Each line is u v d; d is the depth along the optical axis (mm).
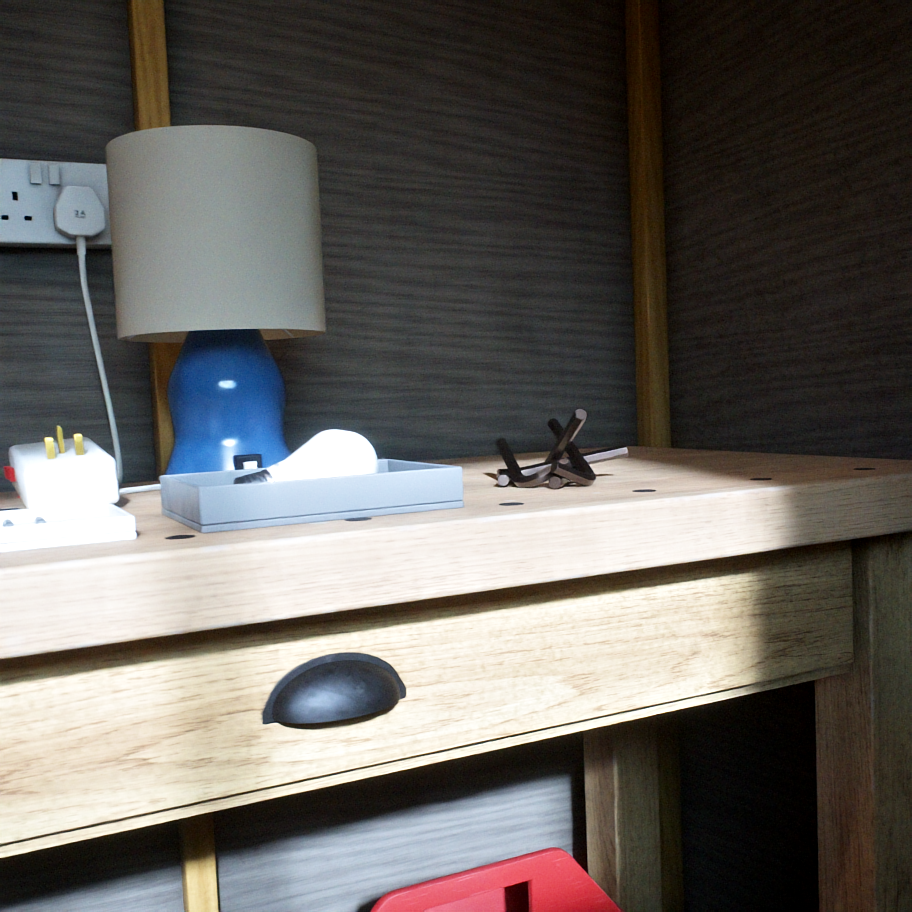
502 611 755
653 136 1411
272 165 883
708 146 1336
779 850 1307
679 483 854
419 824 1335
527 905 1189
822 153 1166
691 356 1395
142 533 675
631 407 1455
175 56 1157
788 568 878
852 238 1136
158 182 862
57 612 566
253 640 673
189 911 1172
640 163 1412
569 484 885
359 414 1274
